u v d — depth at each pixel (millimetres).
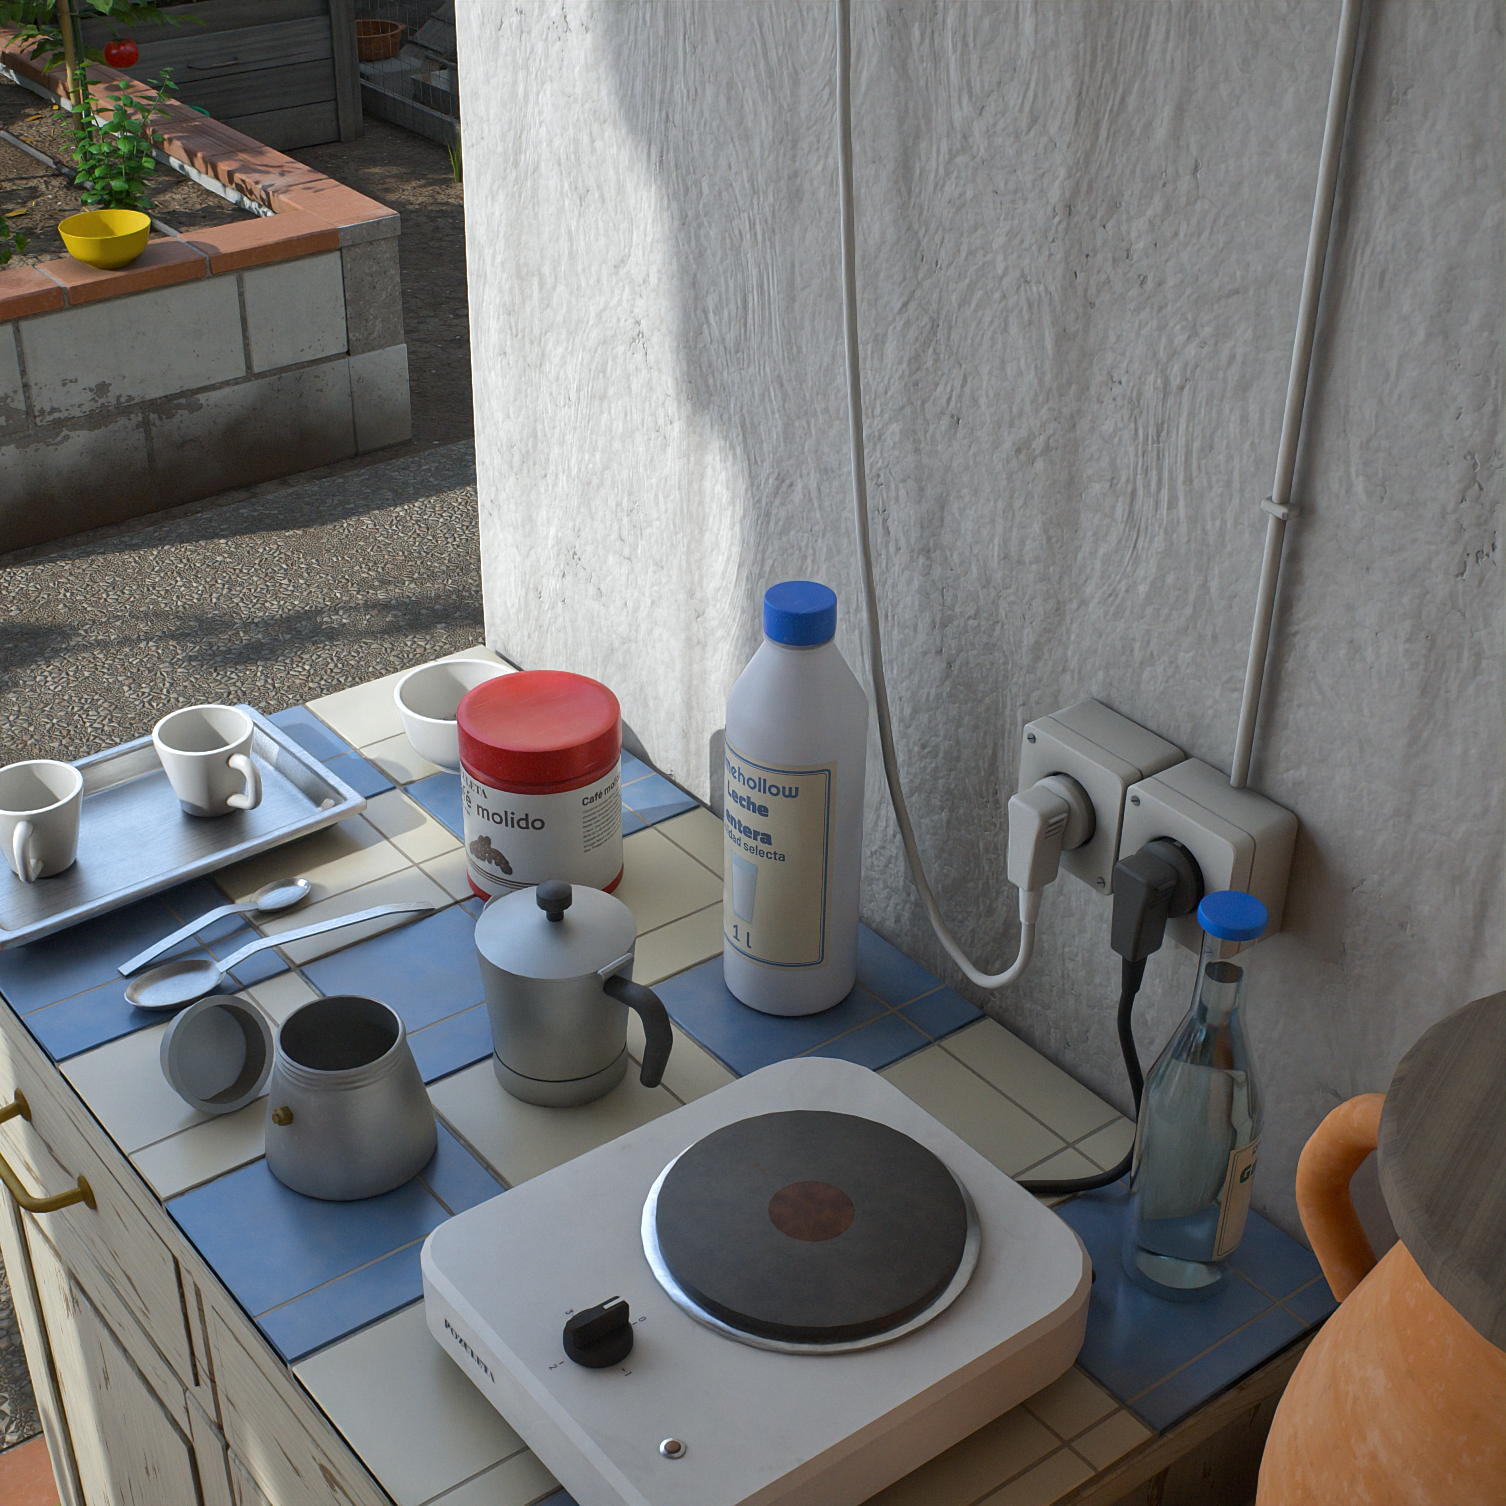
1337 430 981
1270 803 1079
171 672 3391
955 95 1107
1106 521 1118
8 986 1323
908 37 1121
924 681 1281
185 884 1407
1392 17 889
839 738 1215
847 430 1265
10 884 1406
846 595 1316
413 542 3786
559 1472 987
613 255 1403
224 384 3857
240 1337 1123
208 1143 1207
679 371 1384
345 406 4026
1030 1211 1083
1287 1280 1130
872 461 1256
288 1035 1180
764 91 1228
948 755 1284
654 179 1340
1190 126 992
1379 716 1013
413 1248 1141
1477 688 963
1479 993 1015
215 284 3761
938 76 1112
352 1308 1104
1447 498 944
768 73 1220
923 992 1332
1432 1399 752
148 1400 1411
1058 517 1146
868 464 1260
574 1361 993
